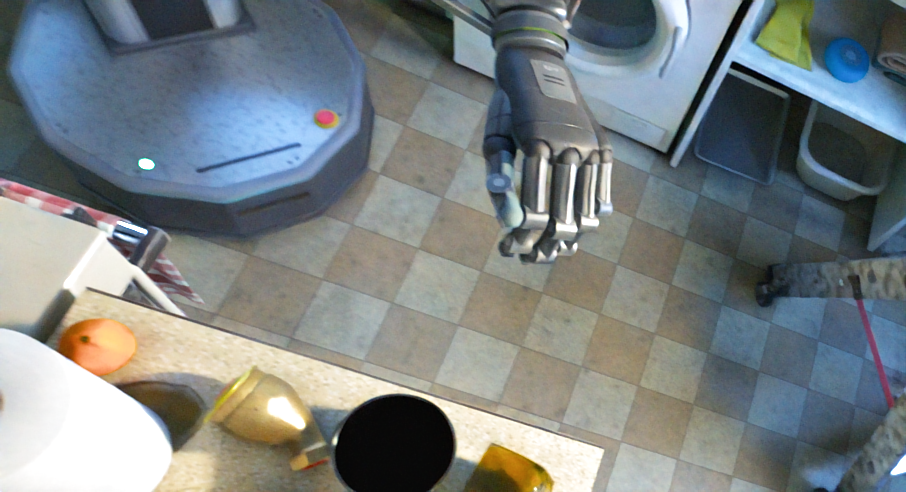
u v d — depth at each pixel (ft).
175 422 2.554
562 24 2.218
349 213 5.839
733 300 6.895
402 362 5.659
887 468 5.681
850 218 7.700
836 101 6.105
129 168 4.614
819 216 7.557
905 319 7.578
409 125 6.233
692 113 6.700
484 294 6.047
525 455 2.953
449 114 6.394
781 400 6.773
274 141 4.983
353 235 5.801
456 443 2.670
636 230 6.734
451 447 2.733
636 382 6.307
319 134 5.108
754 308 6.953
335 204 5.820
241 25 5.074
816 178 7.418
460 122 6.410
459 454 2.863
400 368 5.641
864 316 5.841
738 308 6.889
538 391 5.977
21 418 1.817
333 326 5.554
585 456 3.040
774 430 6.657
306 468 2.620
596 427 6.066
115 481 2.218
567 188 2.025
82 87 4.650
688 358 6.552
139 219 5.050
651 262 6.695
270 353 2.726
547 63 2.095
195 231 5.150
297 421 2.555
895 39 6.162
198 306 5.264
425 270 5.928
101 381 2.138
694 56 5.773
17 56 4.569
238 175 4.836
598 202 2.160
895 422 5.489
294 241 5.628
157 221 5.013
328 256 5.687
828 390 6.989
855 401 7.064
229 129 4.900
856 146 8.007
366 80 5.466
